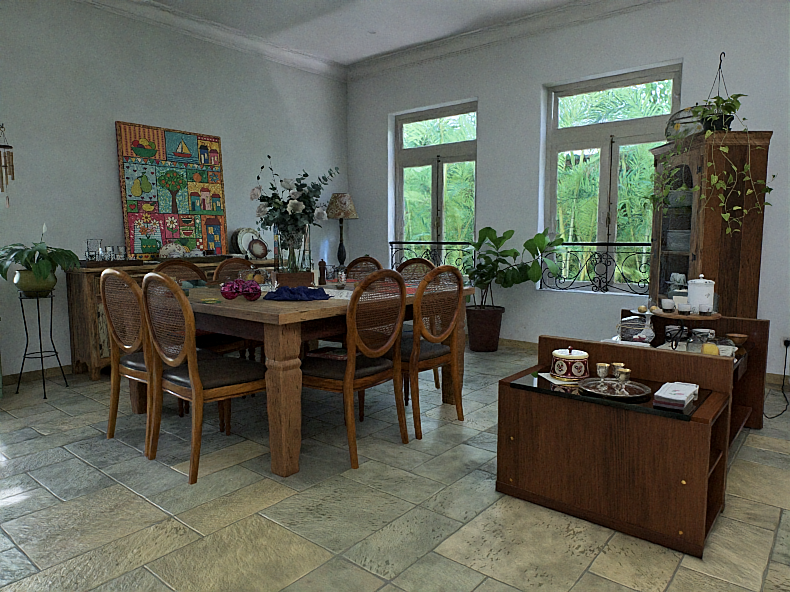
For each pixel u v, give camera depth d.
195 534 2.073
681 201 3.623
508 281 4.990
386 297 2.754
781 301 4.106
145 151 4.833
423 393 3.925
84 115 4.483
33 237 4.261
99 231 4.632
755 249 3.691
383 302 2.934
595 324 5.015
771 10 4.002
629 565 1.872
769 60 4.033
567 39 4.966
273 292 2.998
